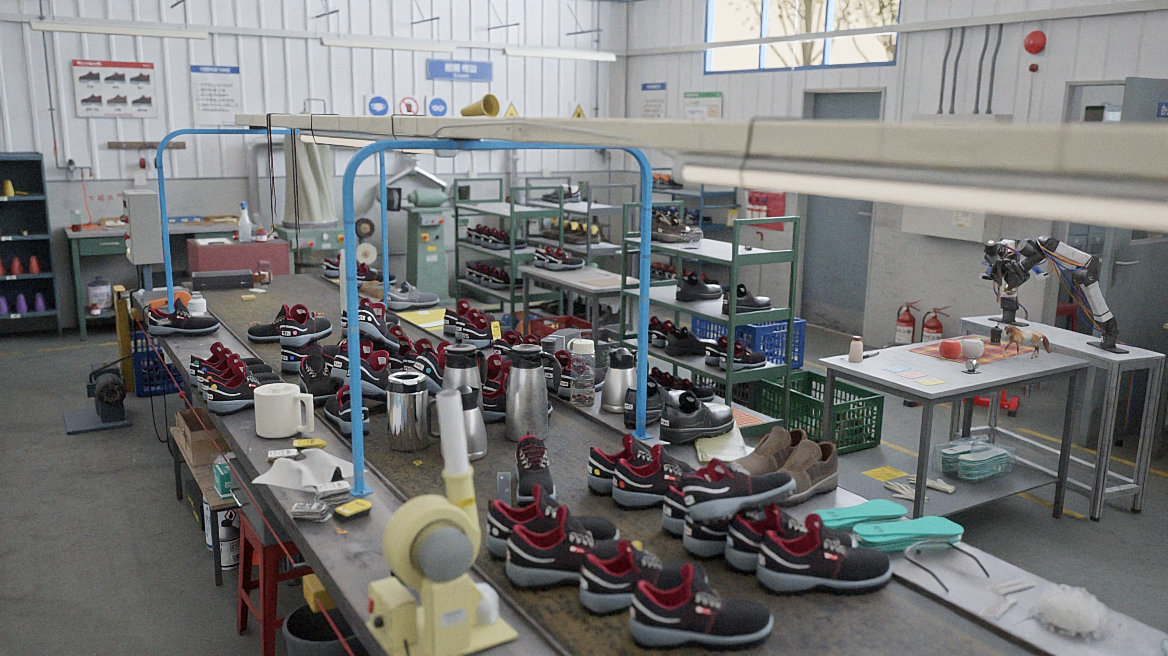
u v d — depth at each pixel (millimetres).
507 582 2094
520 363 2960
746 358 4854
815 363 7043
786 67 8183
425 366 3108
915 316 7212
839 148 1347
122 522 4128
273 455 2797
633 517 2447
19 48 7328
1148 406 4299
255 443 2955
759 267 8681
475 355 2974
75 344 7277
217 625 3308
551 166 9969
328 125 3463
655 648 1830
